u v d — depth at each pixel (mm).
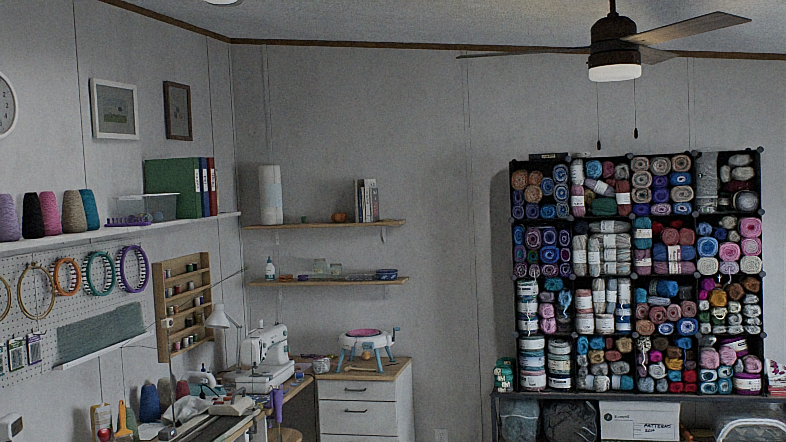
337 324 4796
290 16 3866
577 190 4054
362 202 4516
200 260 4353
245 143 4852
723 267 3892
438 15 3601
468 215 4552
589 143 4367
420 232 4632
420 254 4641
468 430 4650
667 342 4018
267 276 4765
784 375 3873
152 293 3885
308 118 4744
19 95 3009
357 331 4565
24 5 3050
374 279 4607
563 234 4072
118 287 3570
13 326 2910
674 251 3937
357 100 4664
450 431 4677
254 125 4830
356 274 4675
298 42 4715
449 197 4575
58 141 3226
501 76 4454
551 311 4127
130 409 3283
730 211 3898
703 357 3942
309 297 4827
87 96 3424
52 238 2816
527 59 4413
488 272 4553
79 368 3311
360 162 4687
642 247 3980
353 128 4682
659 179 3952
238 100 4843
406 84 4587
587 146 4371
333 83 4691
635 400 4029
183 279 4164
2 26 2930
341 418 4365
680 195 3913
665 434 4005
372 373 4337
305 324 4846
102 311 3447
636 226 3981
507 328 4551
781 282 4184
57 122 3223
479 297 4577
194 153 4347
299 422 4858
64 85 3274
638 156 4234
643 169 3950
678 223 3999
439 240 4608
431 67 4545
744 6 2990
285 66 4754
